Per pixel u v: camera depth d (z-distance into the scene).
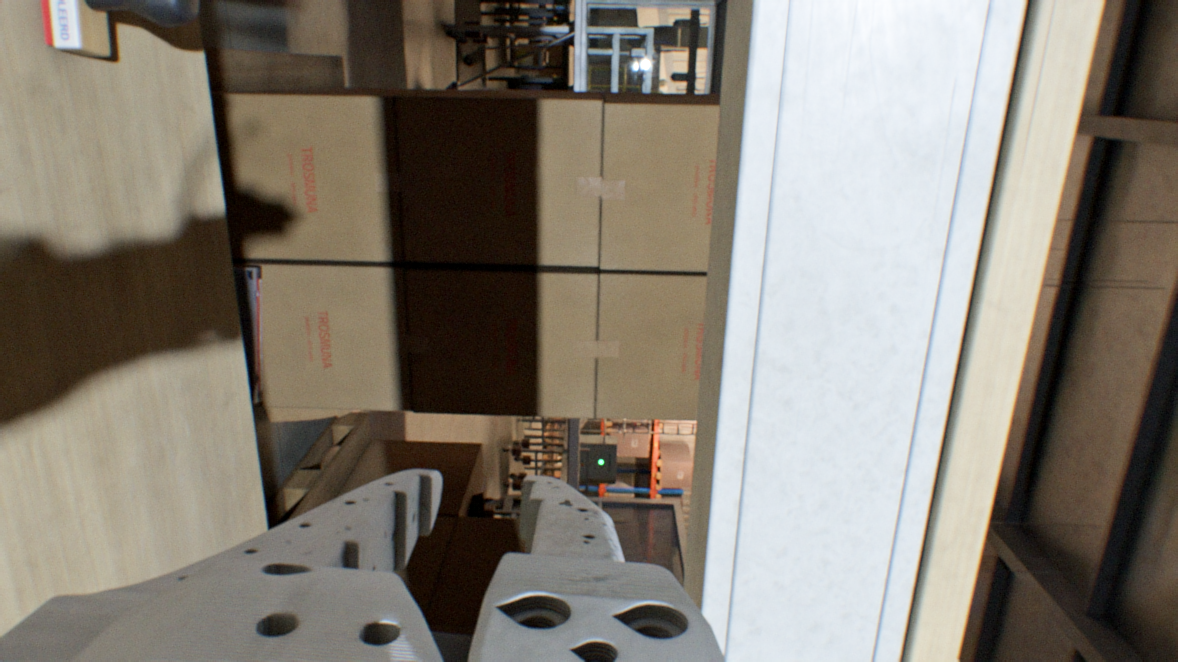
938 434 0.277
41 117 0.359
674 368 2.043
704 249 1.937
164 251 0.464
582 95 2.346
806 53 0.237
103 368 0.409
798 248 0.256
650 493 20.882
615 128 1.848
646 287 1.974
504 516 7.479
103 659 0.059
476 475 3.310
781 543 0.294
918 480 0.283
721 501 0.289
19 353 0.349
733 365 0.271
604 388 2.069
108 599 0.074
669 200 1.900
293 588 0.064
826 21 0.233
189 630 0.057
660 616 0.066
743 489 0.286
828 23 0.234
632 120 1.840
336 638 0.058
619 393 2.072
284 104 1.857
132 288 0.433
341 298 2.014
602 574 0.073
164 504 0.471
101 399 0.408
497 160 1.884
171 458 0.477
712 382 0.294
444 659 0.067
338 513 0.111
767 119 0.243
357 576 0.068
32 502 0.360
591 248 1.946
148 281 0.448
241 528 0.576
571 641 0.059
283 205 1.936
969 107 0.240
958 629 0.299
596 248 1.946
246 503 0.583
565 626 0.061
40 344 0.362
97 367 0.404
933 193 0.249
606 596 0.066
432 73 5.141
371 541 0.109
